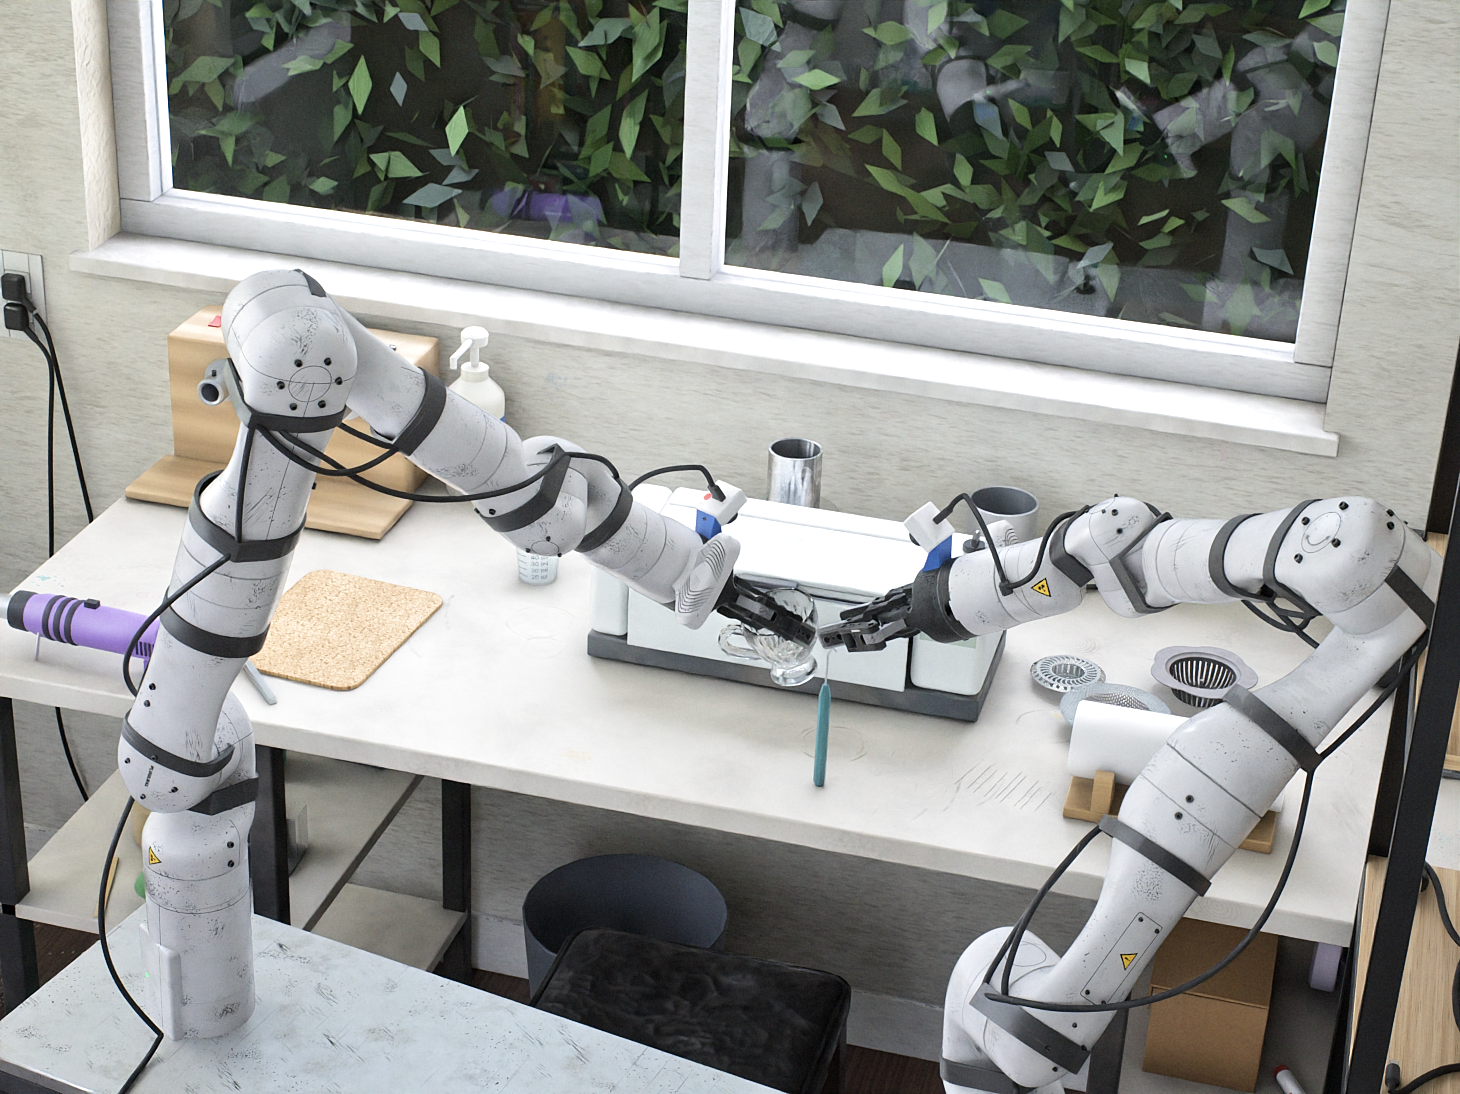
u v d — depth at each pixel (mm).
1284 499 2862
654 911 3204
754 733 2568
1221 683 2706
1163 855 1888
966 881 3187
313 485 2057
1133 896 1891
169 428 3207
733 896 3288
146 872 2258
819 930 3276
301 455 2013
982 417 2914
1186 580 2073
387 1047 2314
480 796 3325
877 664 2590
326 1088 2259
